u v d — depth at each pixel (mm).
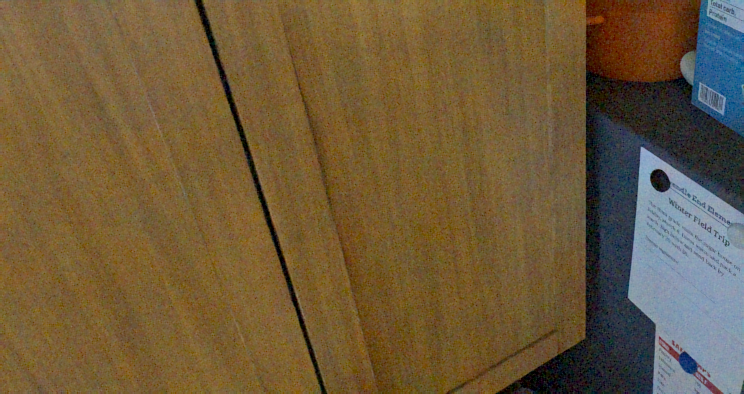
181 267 608
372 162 689
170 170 566
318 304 713
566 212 907
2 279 522
